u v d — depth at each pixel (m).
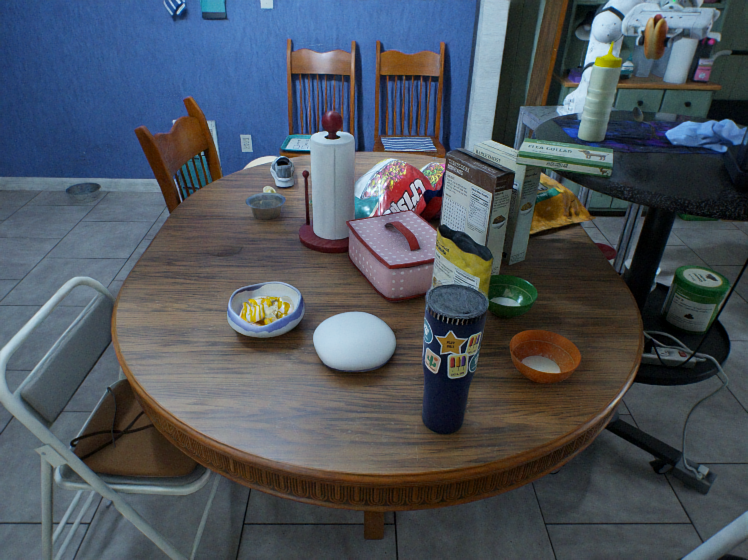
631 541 1.649
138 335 1.221
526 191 1.416
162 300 1.340
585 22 3.065
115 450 1.297
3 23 3.258
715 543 0.747
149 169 3.746
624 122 1.655
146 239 3.221
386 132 3.512
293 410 1.037
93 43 3.323
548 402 1.069
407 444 0.973
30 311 2.586
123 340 1.205
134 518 1.257
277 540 1.629
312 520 1.688
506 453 0.960
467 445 0.974
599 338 1.246
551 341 1.166
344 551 1.604
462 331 0.858
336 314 1.305
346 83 3.468
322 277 1.446
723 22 3.076
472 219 1.414
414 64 3.357
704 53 3.217
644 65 3.223
